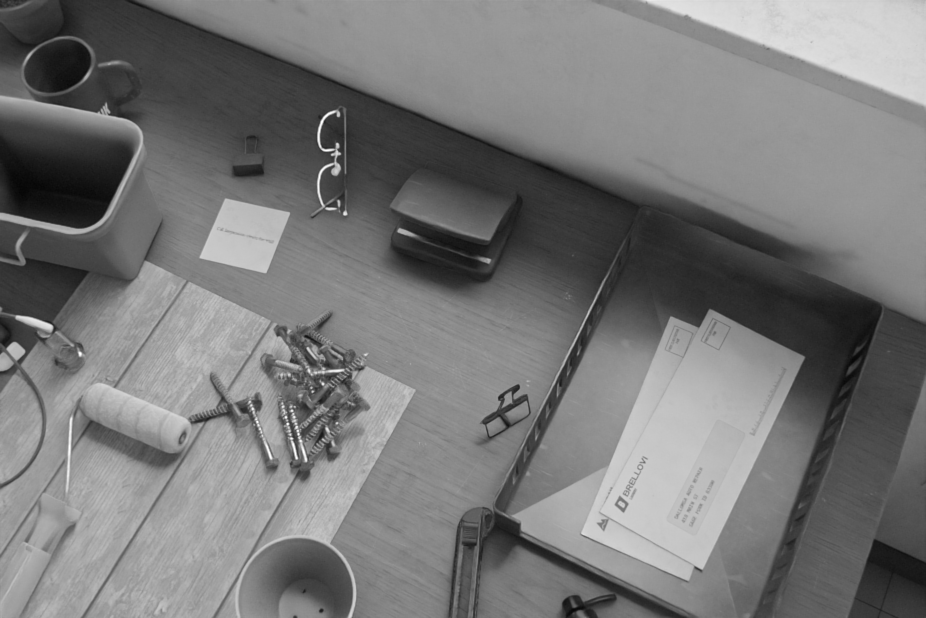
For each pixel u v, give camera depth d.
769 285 0.965
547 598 0.859
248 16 1.091
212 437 0.929
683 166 0.950
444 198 0.965
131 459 0.921
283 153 1.071
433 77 1.023
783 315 0.969
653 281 0.989
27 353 0.972
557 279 0.996
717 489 0.892
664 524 0.879
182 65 1.128
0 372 0.963
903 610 1.555
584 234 1.019
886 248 0.906
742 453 0.906
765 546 0.870
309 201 1.043
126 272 0.982
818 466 0.868
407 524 0.890
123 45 1.144
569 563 0.872
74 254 0.968
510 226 1.006
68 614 0.858
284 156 1.069
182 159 1.070
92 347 0.972
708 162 0.926
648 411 0.927
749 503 0.888
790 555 0.820
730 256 0.957
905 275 0.926
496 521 0.873
